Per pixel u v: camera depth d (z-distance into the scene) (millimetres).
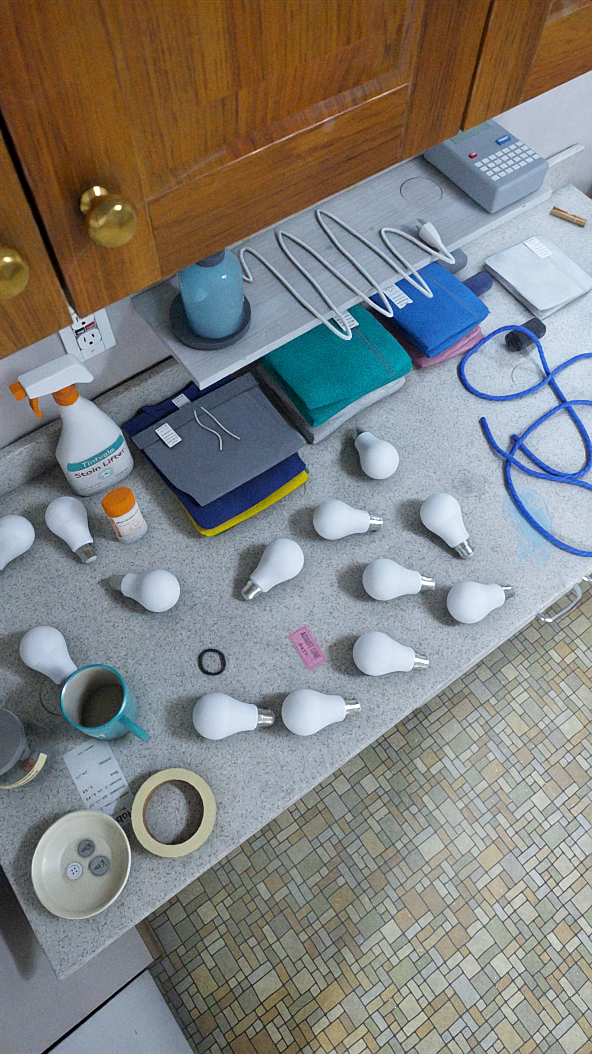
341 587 1010
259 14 402
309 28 429
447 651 971
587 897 1597
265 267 977
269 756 905
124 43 374
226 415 1076
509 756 1734
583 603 1916
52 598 995
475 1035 1477
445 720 1770
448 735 1754
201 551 1032
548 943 1555
